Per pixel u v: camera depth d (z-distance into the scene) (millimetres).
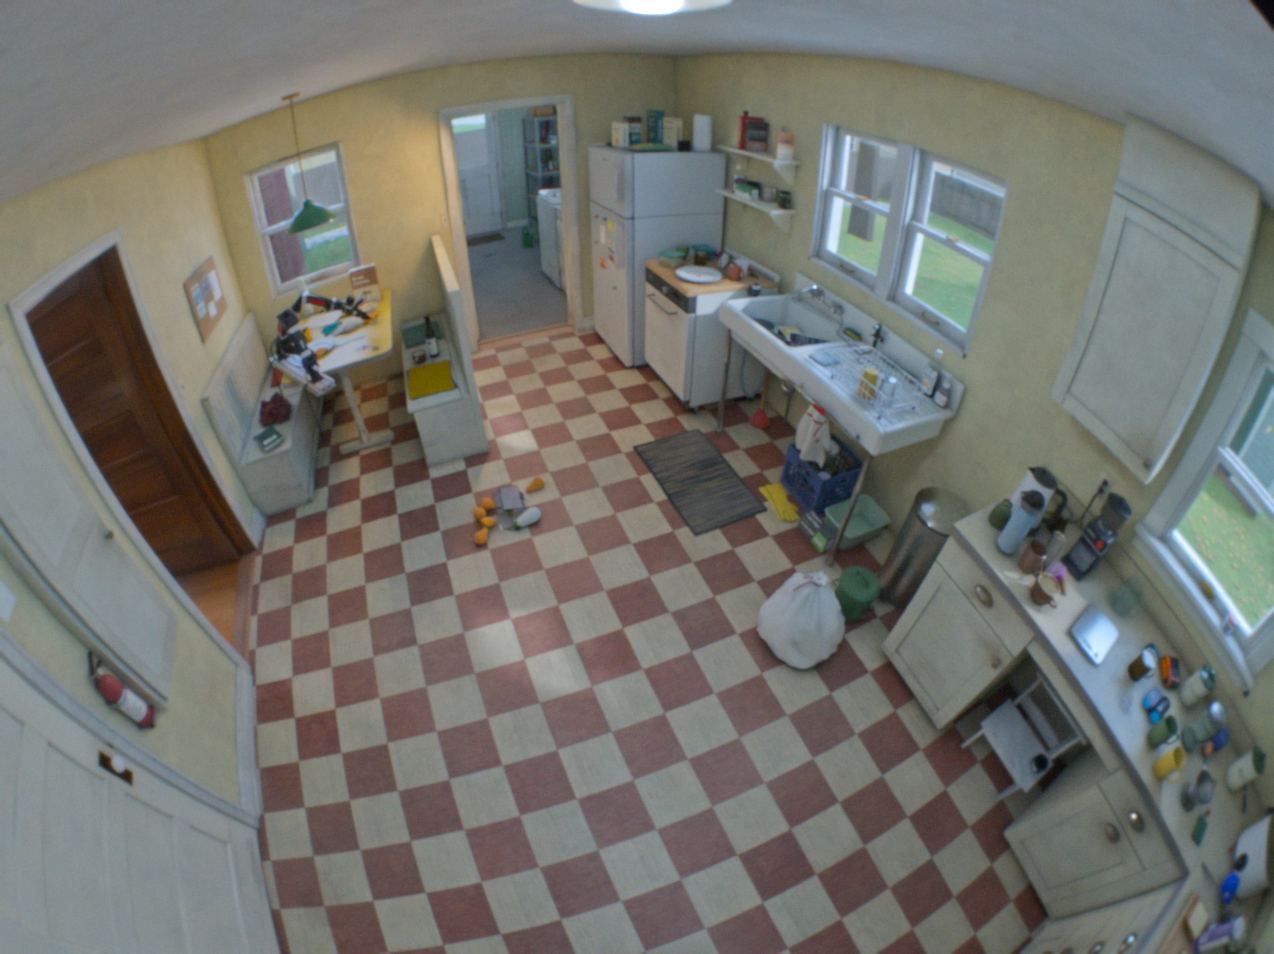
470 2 915
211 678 1782
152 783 1080
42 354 1363
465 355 2846
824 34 1293
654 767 1950
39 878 383
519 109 5887
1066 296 1352
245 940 1070
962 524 1604
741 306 2876
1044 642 1264
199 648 1765
